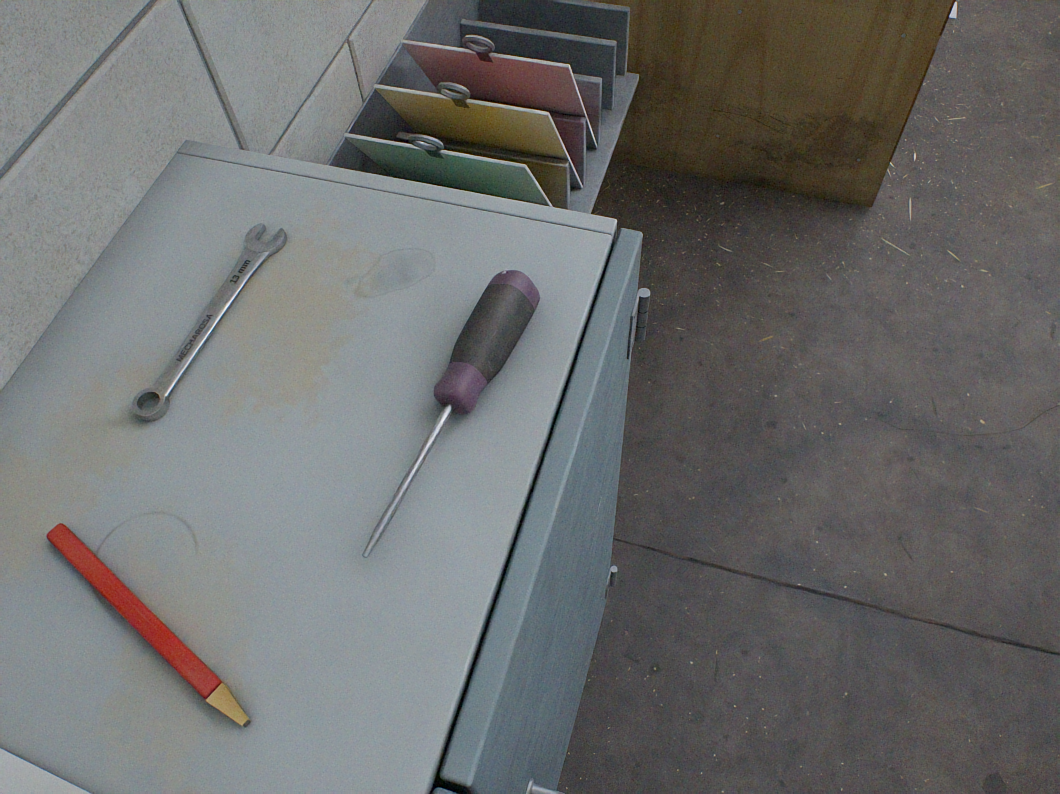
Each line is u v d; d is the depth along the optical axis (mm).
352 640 458
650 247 1783
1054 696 1265
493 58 950
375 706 438
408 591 471
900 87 1565
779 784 1221
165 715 440
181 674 444
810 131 1704
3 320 548
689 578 1394
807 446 1514
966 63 2057
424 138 825
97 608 474
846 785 1216
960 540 1406
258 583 477
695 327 1666
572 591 710
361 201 635
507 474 507
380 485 507
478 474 508
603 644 1343
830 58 1559
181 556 488
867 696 1280
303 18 812
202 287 598
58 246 580
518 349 556
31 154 541
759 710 1278
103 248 623
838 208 1818
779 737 1256
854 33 1505
